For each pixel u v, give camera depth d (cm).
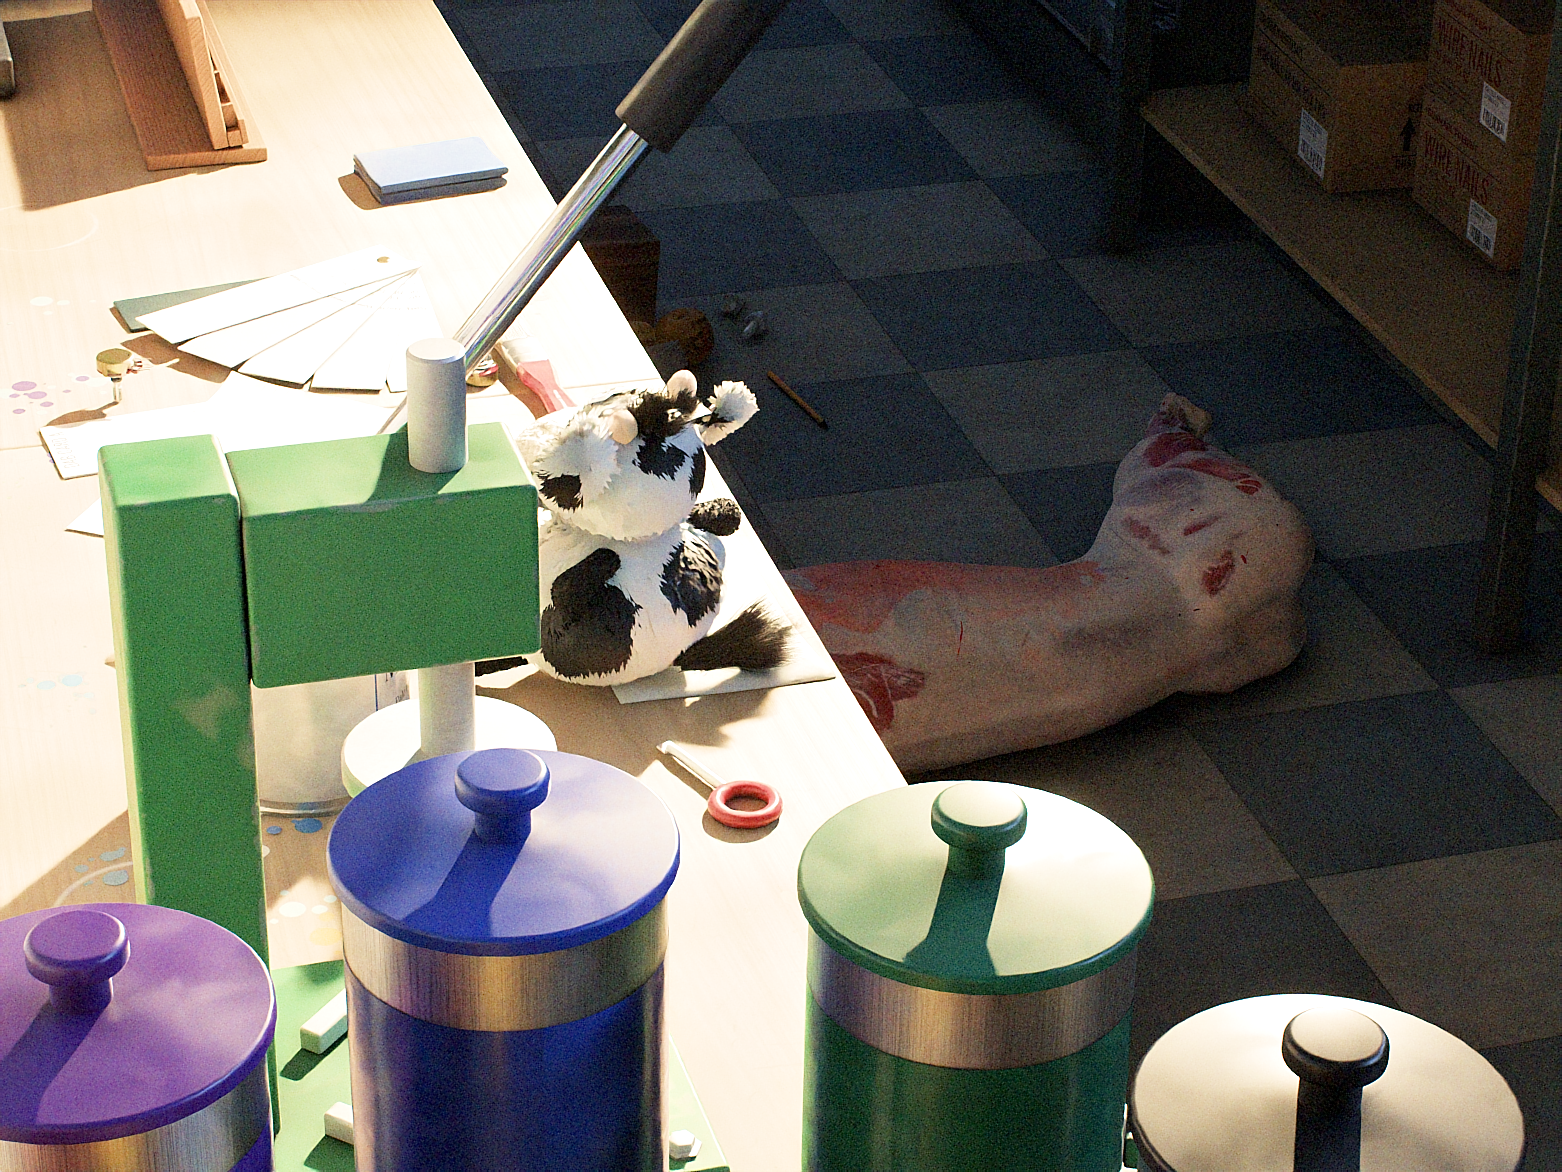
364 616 136.1
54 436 209.9
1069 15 505.1
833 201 481.0
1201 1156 93.0
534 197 245.8
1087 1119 105.1
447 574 136.3
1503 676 366.4
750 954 162.8
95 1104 94.1
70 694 183.0
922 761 338.9
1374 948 320.9
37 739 178.9
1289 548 357.2
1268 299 453.6
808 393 425.5
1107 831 107.3
